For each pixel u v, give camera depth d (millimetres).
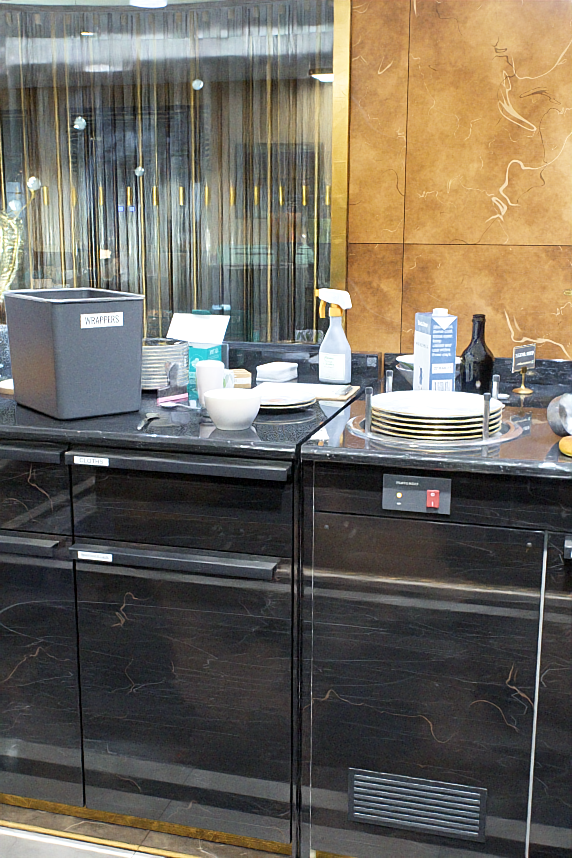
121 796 2066
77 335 1944
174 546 1919
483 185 2413
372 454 1743
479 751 1829
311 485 1813
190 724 1985
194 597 1925
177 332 2596
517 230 2412
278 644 1897
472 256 2453
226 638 1924
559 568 1720
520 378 2444
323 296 2410
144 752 2029
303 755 1930
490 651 1784
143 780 2043
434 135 2420
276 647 1899
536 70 2329
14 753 2119
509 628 1766
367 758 1894
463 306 2484
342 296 2372
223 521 1876
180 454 1872
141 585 1952
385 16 2396
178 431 1886
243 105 5550
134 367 2033
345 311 2545
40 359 1996
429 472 1748
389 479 1767
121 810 2073
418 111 2419
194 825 2031
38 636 2042
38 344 1992
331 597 1847
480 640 1785
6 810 2196
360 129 2465
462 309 2486
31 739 2099
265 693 1925
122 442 1869
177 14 5580
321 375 2437
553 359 2422
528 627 1756
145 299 5963
